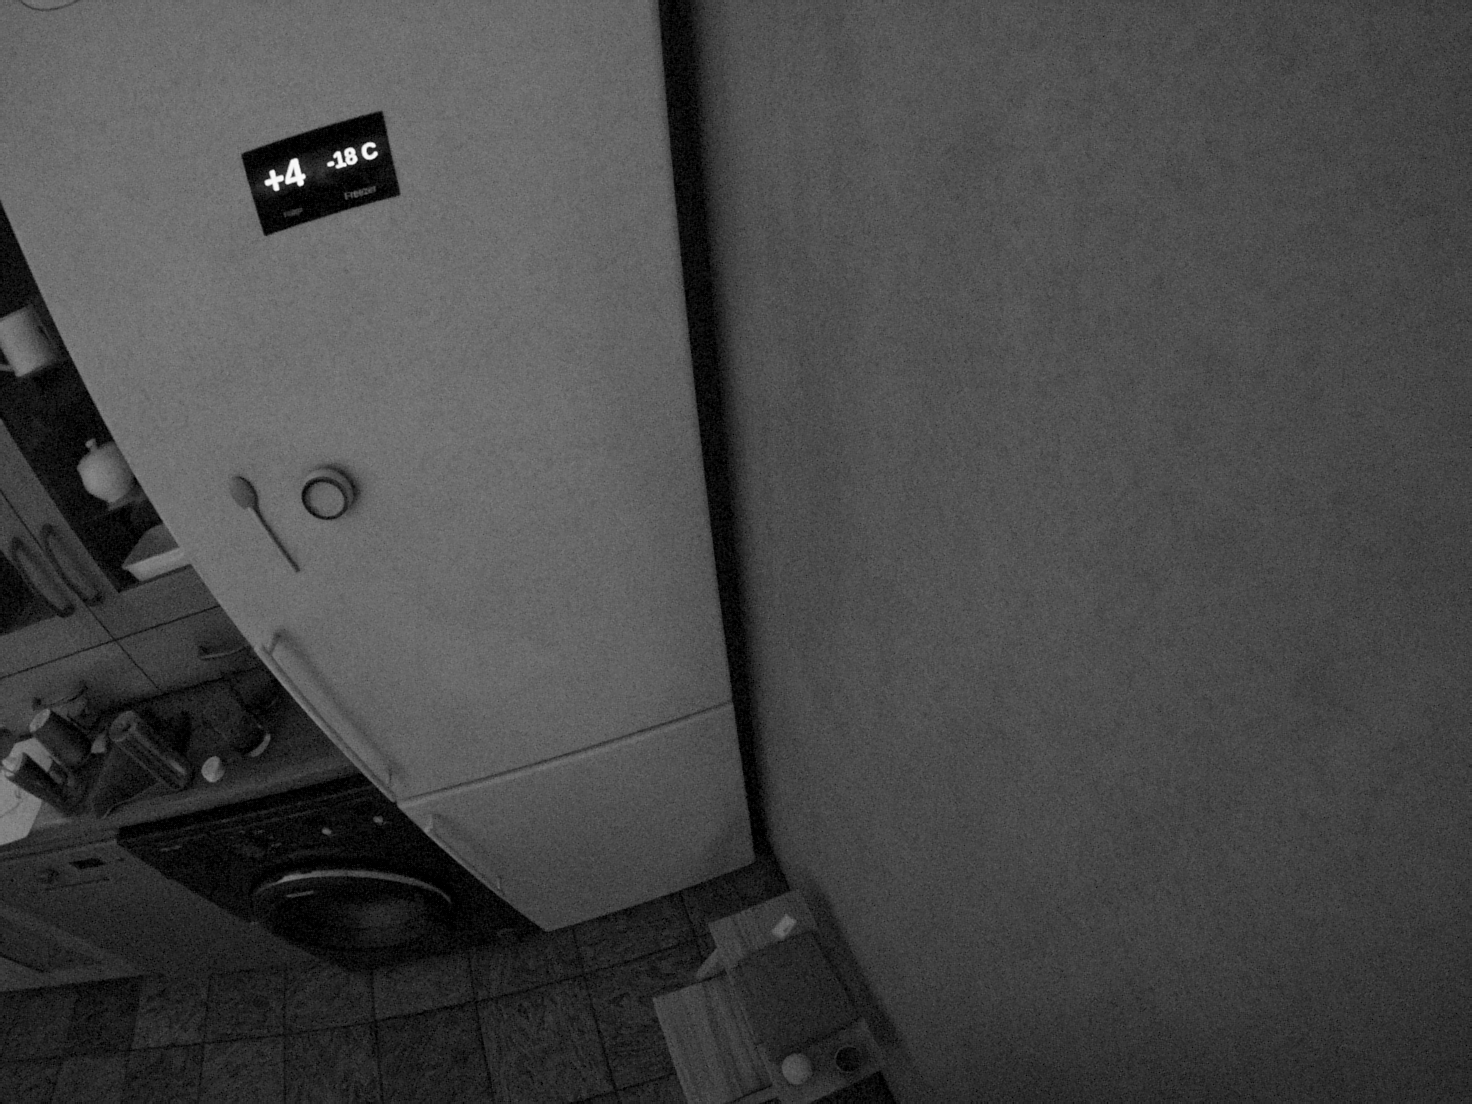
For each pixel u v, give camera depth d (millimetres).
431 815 804
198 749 706
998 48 182
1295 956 142
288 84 288
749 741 1210
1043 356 226
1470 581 88
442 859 925
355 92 316
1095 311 193
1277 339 130
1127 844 236
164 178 277
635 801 995
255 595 501
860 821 644
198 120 268
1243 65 105
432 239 408
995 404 265
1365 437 111
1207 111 122
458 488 543
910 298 302
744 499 745
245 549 472
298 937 858
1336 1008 122
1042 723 288
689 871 1278
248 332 376
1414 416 96
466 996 1112
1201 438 166
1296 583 141
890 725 489
